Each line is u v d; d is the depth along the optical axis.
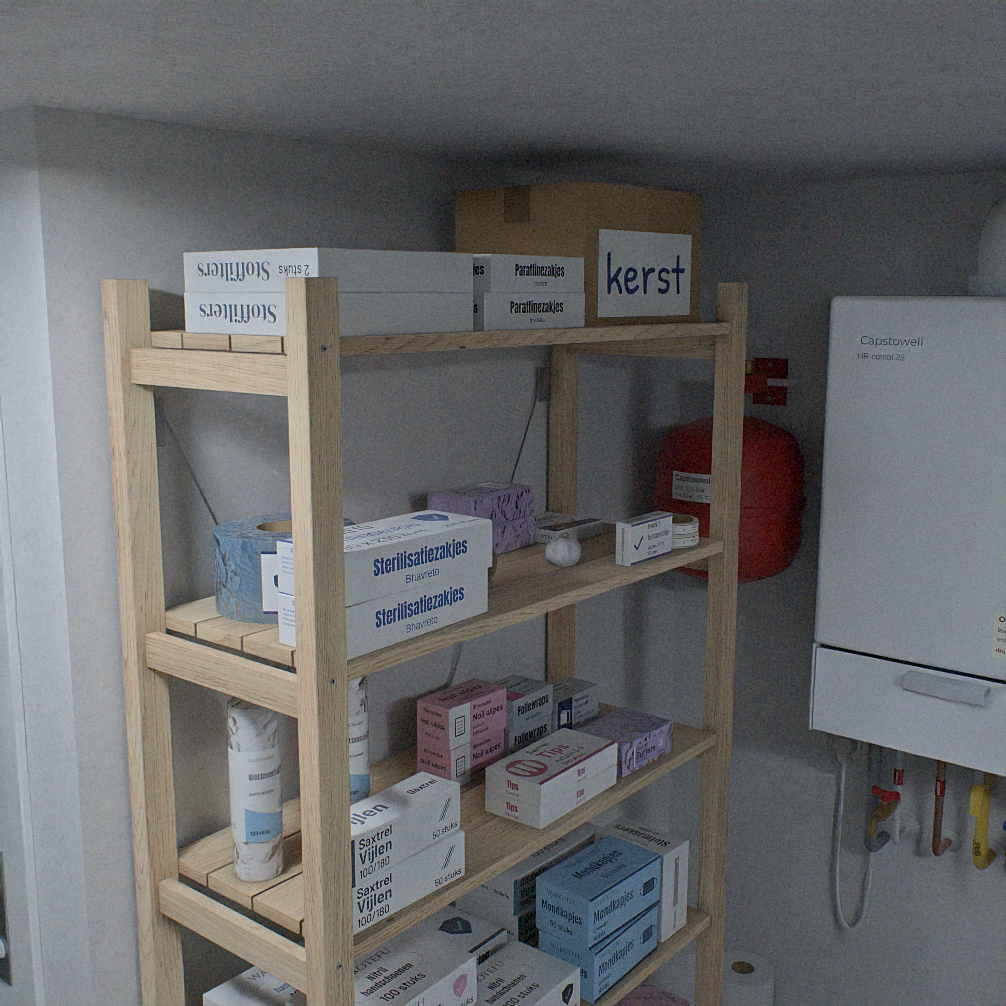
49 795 1.444
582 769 1.613
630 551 1.653
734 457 1.821
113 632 1.408
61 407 1.323
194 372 1.260
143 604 1.386
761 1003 2.302
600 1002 1.704
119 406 1.338
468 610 1.392
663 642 2.437
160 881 1.449
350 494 1.689
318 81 1.118
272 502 1.578
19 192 1.301
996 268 1.771
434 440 1.817
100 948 1.444
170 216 1.406
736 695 2.390
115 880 1.450
